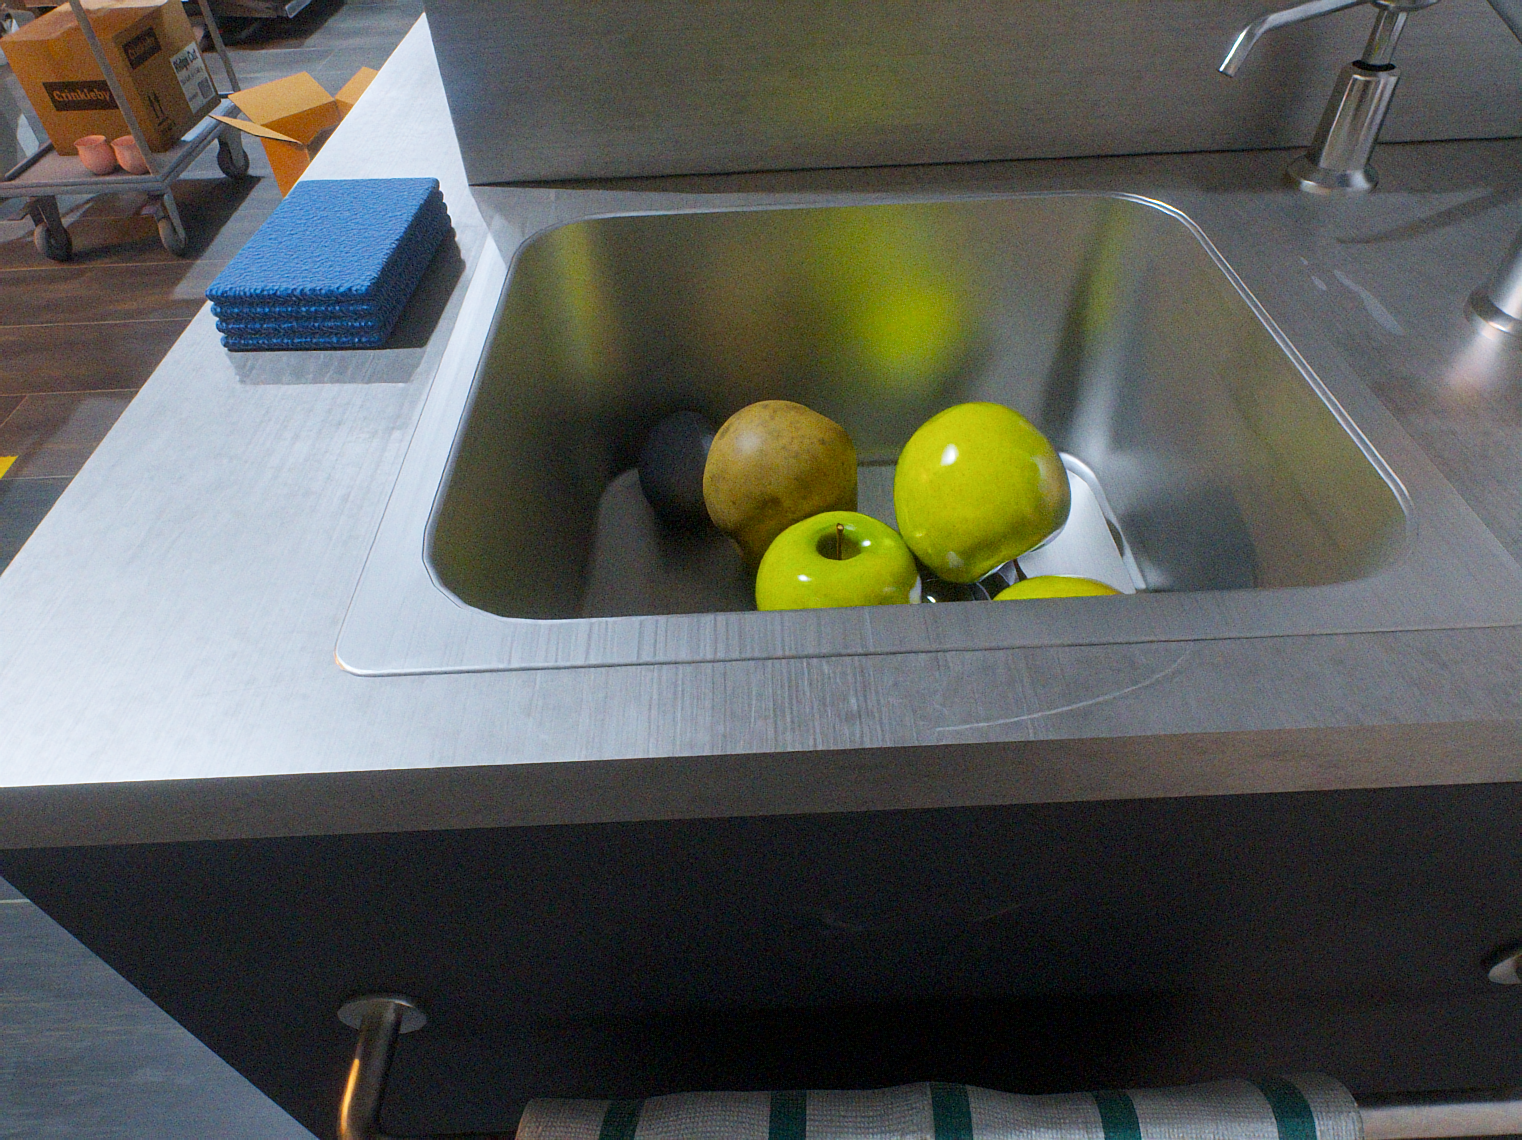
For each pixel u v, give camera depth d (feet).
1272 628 0.881
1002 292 1.653
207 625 0.934
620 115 1.579
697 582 1.627
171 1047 3.679
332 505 1.057
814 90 1.561
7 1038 3.723
